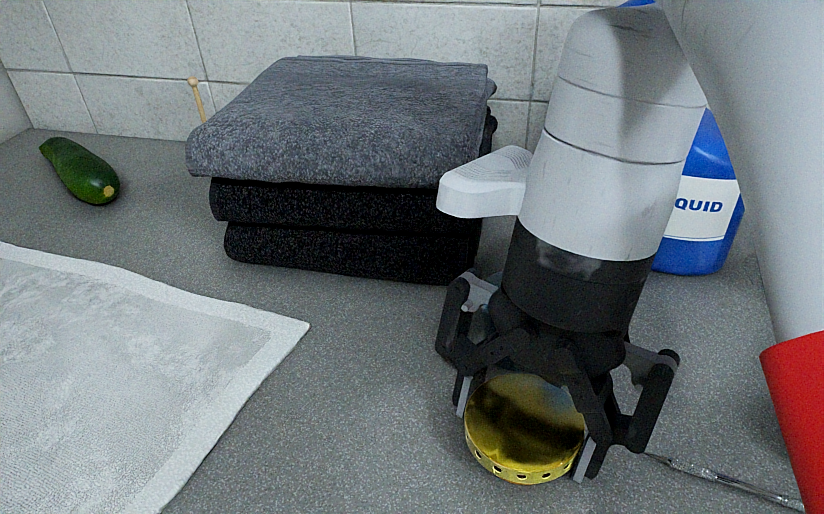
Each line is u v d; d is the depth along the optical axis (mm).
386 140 446
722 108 136
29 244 598
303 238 522
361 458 384
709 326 471
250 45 684
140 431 401
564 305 290
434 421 406
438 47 632
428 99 496
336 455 387
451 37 622
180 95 751
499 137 681
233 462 385
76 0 702
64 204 660
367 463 381
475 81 524
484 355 354
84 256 578
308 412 416
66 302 515
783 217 112
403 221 484
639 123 246
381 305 505
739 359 442
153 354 461
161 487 366
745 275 521
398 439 395
